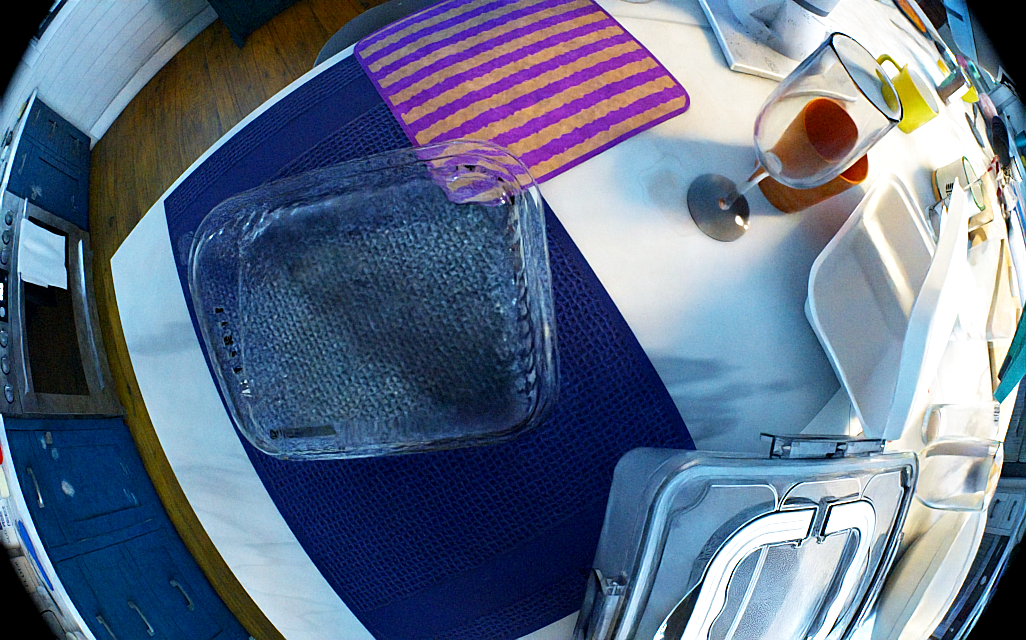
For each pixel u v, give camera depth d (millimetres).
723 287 326
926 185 347
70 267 989
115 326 1235
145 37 1087
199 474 305
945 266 178
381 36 347
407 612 293
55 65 510
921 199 343
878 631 214
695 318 323
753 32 342
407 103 337
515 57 346
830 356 298
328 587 296
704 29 358
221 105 1339
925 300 177
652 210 332
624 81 342
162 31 1167
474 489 306
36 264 674
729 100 346
